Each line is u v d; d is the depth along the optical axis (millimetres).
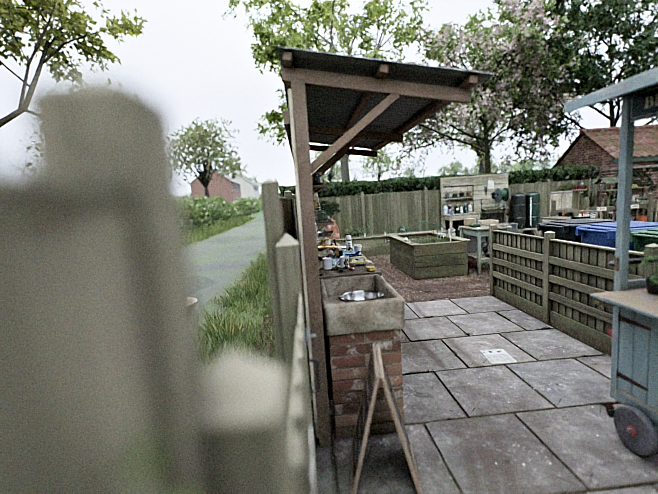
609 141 11117
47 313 186
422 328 4059
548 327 3825
